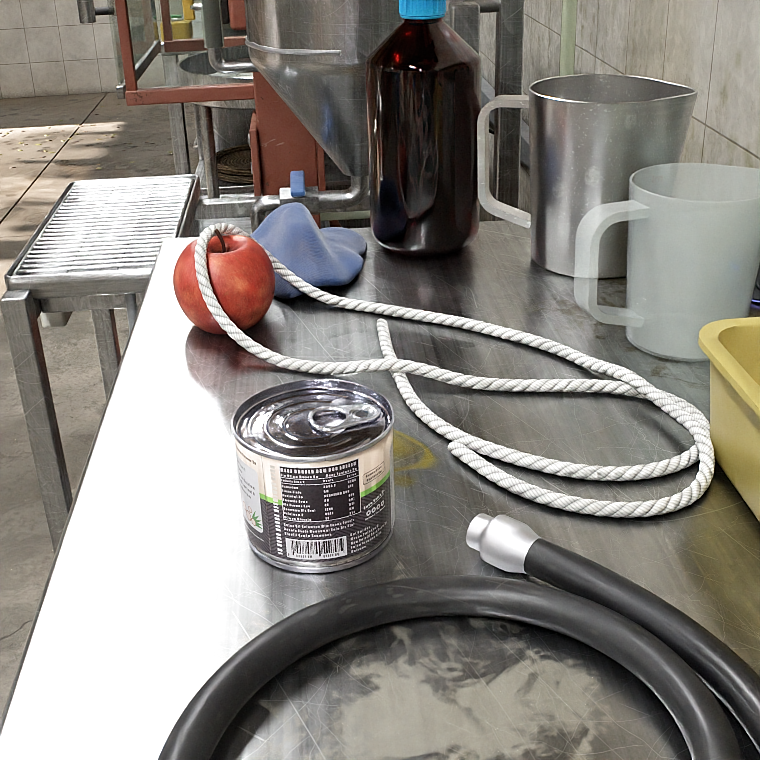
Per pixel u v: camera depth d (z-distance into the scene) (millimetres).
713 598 440
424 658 413
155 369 661
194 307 684
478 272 798
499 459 546
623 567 462
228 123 2770
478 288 768
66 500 1227
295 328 712
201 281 664
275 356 652
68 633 432
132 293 1158
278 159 1750
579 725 377
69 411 2428
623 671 402
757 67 1284
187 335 708
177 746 351
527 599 420
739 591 443
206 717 365
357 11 1080
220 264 677
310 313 735
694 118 1511
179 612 443
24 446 2285
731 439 504
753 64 1295
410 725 380
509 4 1197
